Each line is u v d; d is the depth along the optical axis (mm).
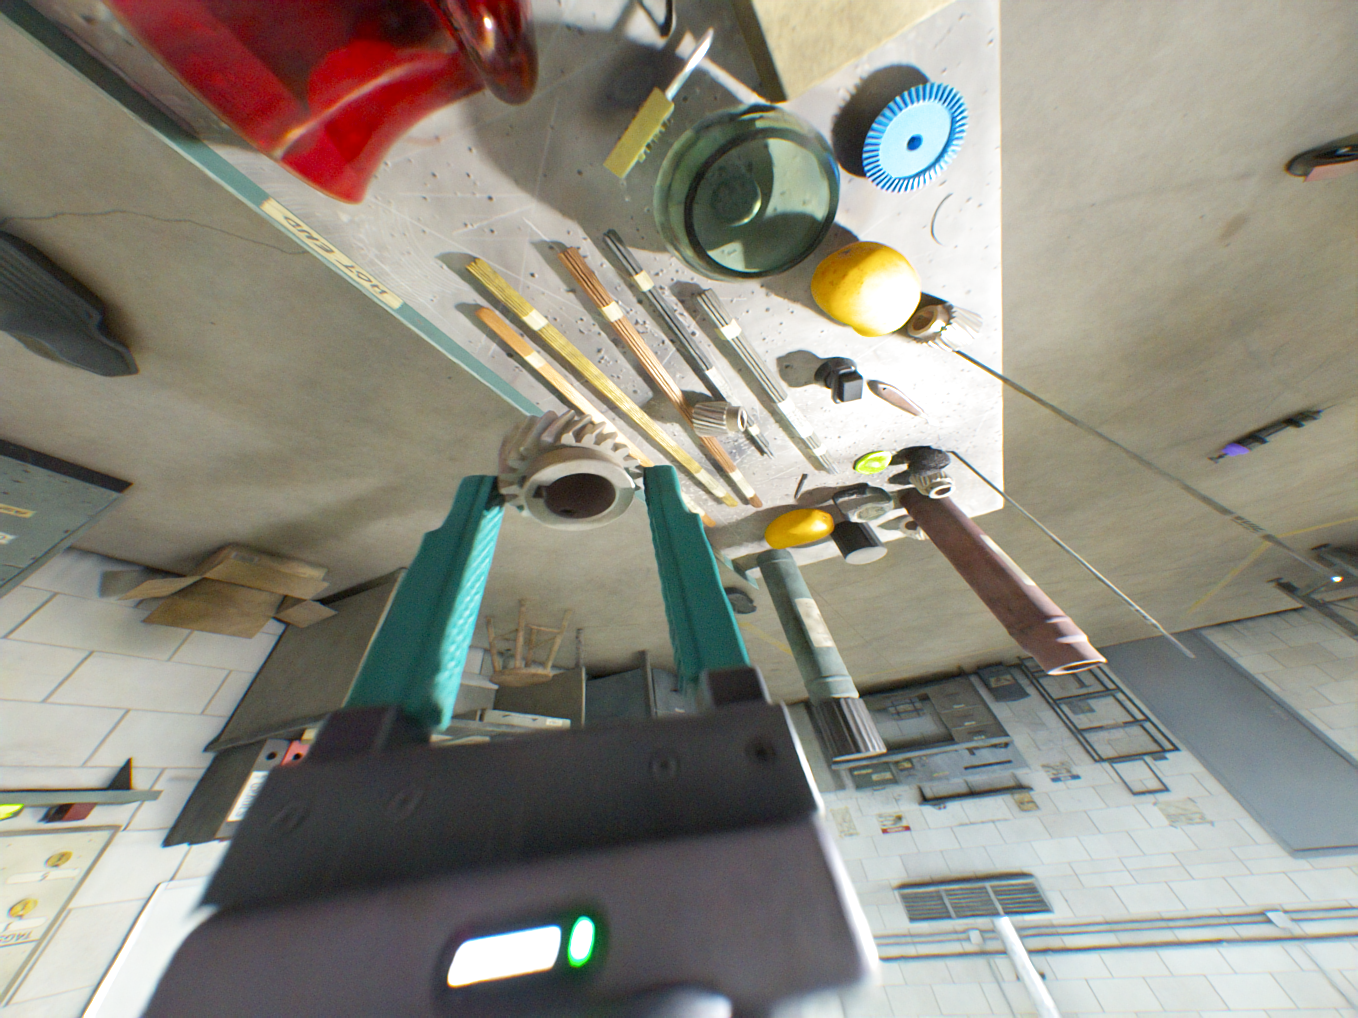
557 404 467
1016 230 1083
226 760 1580
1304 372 1632
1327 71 894
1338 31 845
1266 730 4160
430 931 54
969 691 4805
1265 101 924
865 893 4536
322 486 1520
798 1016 55
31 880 1210
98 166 797
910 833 4701
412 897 57
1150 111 915
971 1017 3766
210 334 1061
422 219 318
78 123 750
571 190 314
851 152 315
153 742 1537
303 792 66
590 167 304
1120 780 4330
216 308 1015
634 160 286
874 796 5033
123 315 1004
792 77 254
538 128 285
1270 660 4457
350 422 1316
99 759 1426
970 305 427
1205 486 2255
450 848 61
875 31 242
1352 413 1881
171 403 1197
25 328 954
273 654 1912
